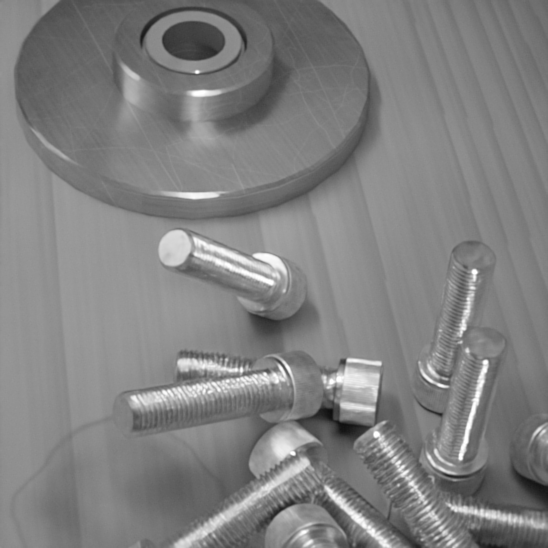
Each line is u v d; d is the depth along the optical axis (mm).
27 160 479
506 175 487
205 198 460
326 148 475
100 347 431
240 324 440
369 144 492
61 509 395
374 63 519
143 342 433
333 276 454
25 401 417
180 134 476
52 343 431
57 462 405
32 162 478
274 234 464
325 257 459
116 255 455
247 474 406
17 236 457
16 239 456
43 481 400
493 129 501
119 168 465
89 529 391
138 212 467
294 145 476
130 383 424
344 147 479
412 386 426
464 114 505
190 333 437
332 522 361
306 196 475
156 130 476
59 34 505
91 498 398
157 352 431
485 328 371
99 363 427
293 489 366
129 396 370
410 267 458
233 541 367
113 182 461
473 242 390
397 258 460
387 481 369
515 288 455
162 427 373
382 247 463
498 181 485
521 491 407
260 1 522
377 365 410
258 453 393
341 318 443
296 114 485
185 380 415
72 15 512
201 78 476
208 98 473
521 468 402
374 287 452
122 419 372
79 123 477
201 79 475
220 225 465
